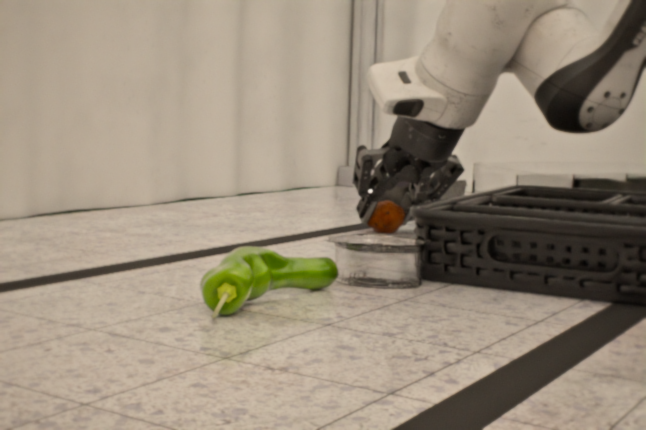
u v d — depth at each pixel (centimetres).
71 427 45.0
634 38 93.3
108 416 46.8
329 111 177.0
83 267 86.9
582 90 95.0
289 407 49.0
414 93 100.8
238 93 155.5
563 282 79.5
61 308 70.0
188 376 53.9
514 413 49.1
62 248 97.3
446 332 66.2
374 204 113.9
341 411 48.6
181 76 145.1
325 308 72.7
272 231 114.7
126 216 124.8
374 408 49.2
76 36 127.9
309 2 171.3
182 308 71.2
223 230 114.3
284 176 168.0
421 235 85.1
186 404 48.9
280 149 165.8
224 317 68.7
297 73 170.2
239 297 68.1
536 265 81.4
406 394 51.8
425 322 69.1
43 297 73.6
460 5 96.4
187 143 148.7
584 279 85.3
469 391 52.6
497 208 90.7
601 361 59.8
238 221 123.1
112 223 117.5
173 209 134.2
